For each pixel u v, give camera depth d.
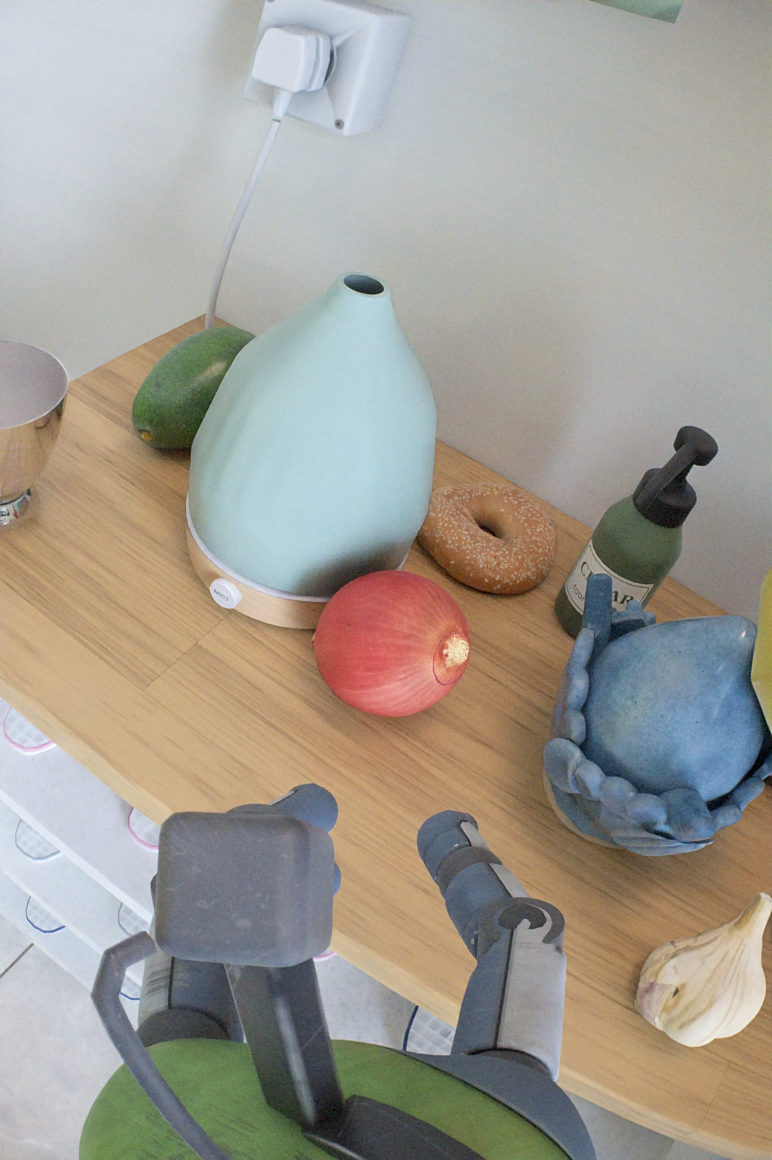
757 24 0.356
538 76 0.439
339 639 0.393
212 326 0.570
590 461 0.560
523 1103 0.120
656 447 0.529
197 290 0.655
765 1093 0.321
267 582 0.427
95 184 0.649
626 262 0.476
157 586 0.455
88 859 0.525
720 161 0.414
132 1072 0.087
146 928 0.654
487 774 0.423
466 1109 0.116
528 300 0.522
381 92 0.477
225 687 0.421
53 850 0.678
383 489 0.401
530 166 0.473
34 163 0.670
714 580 0.556
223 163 0.579
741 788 0.355
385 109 0.497
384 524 0.414
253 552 0.415
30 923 0.782
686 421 0.509
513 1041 0.149
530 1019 0.156
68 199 0.673
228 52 0.525
